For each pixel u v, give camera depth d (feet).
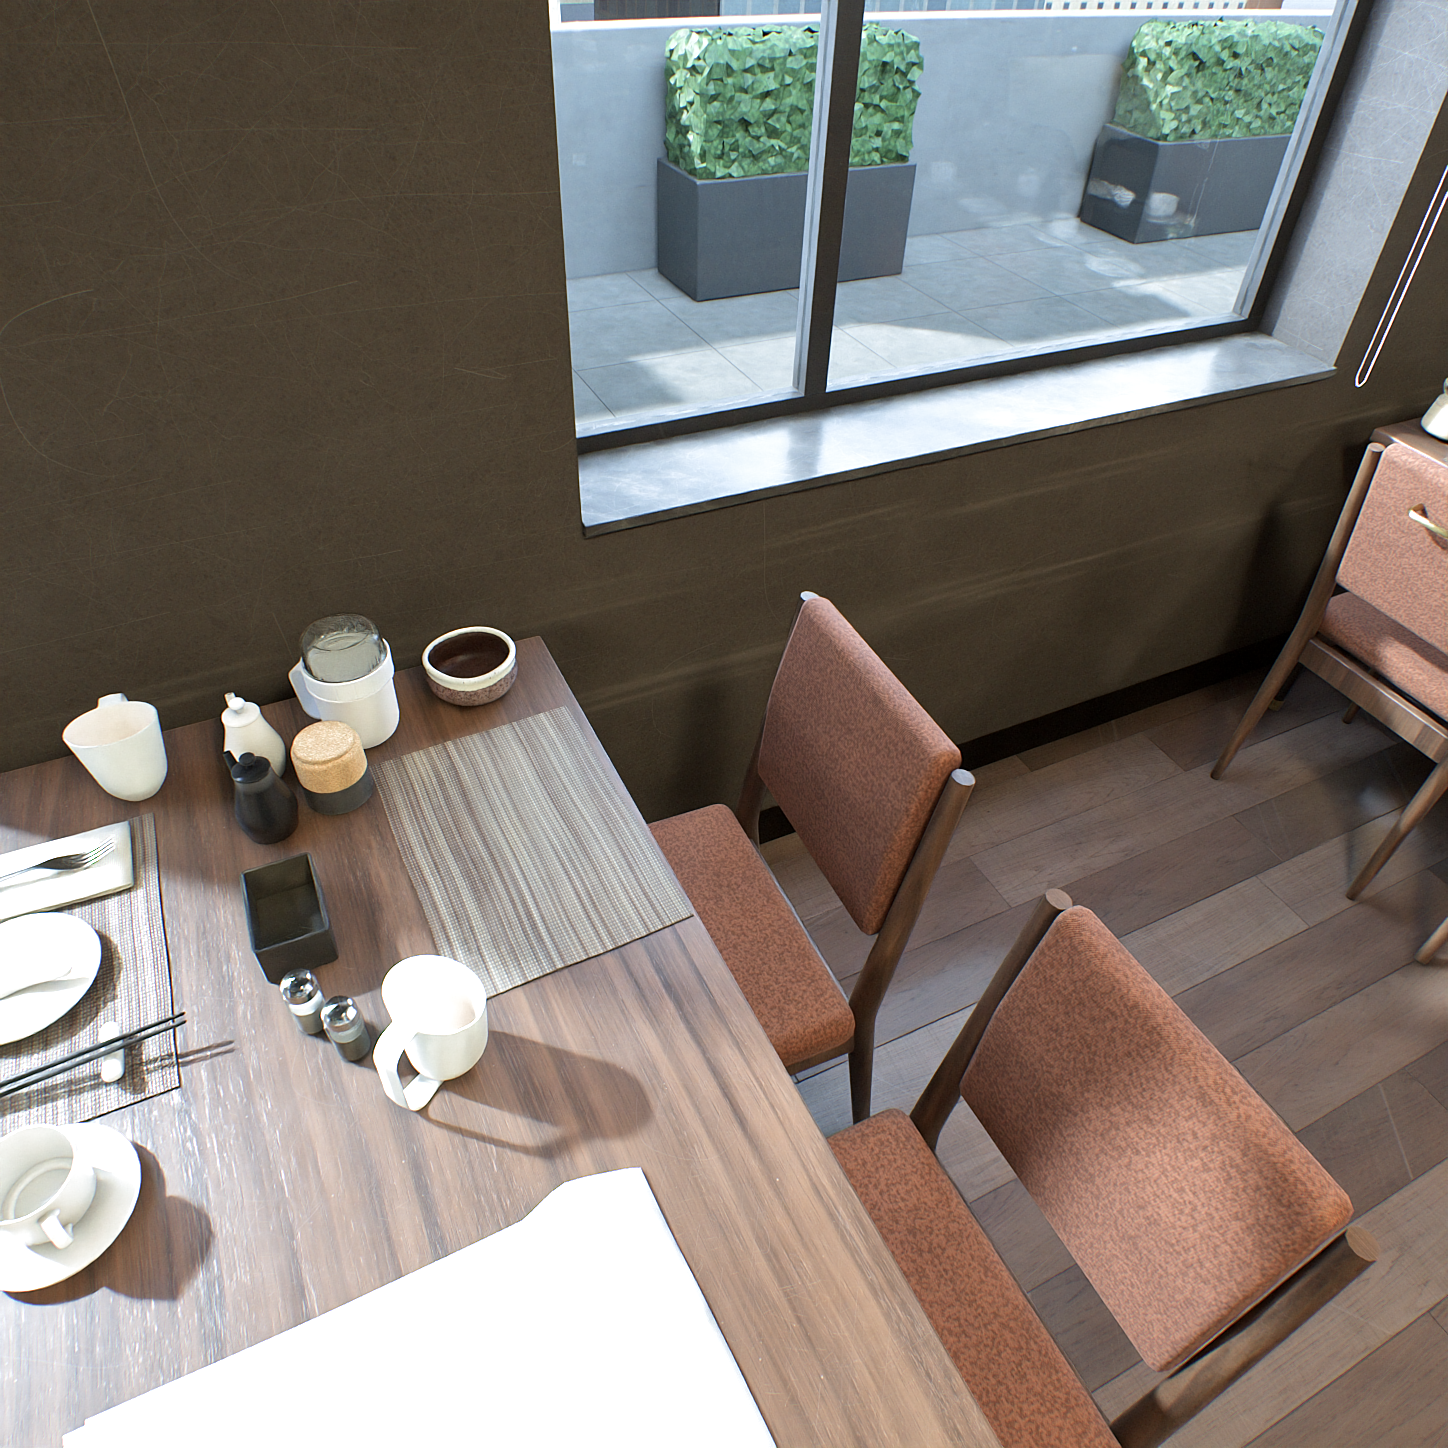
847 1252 2.781
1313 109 6.111
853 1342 2.612
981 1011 3.652
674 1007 3.344
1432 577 5.808
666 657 5.627
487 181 3.727
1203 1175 2.793
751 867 4.989
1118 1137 3.041
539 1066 3.171
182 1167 2.891
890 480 5.538
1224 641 8.237
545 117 3.676
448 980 3.104
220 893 3.627
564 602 5.089
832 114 4.801
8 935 3.404
